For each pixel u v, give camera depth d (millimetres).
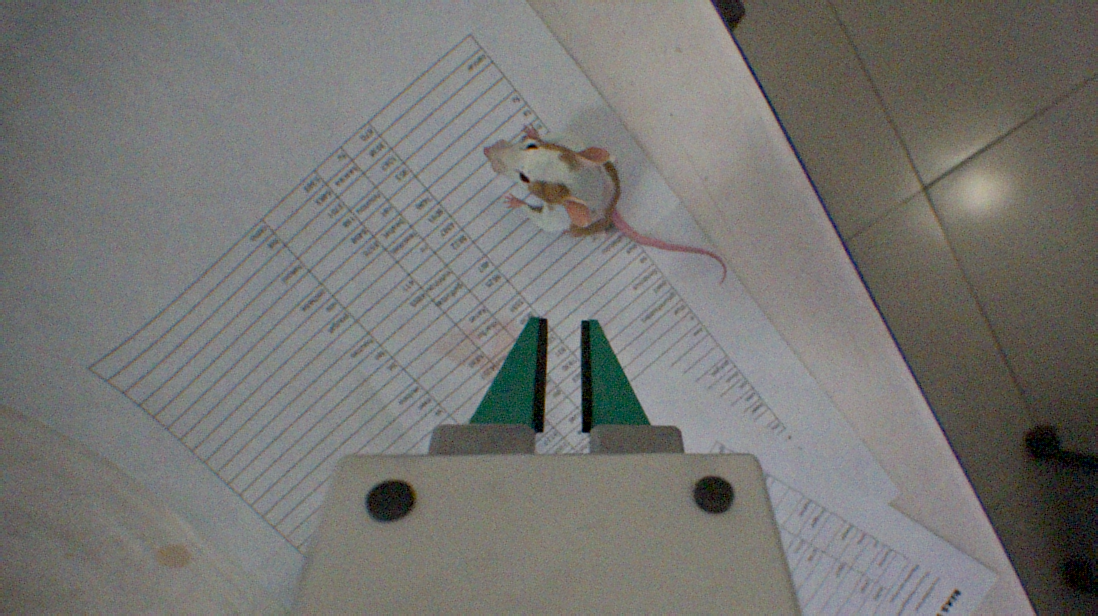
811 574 292
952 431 1151
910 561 300
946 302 1093
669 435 115
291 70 214
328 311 234
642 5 229
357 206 228
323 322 235
